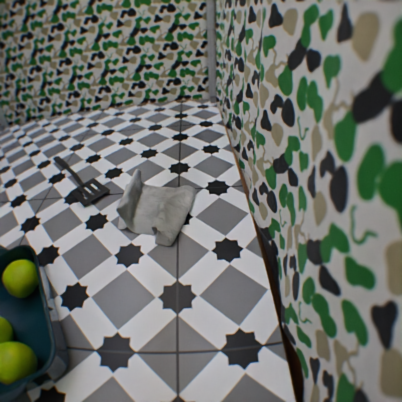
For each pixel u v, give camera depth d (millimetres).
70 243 481
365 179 150
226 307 371
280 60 300
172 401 263
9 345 249
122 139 829
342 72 169
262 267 425
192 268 431
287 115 319
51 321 286
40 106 1053
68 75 982
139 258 451
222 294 389
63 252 462
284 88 310
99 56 948
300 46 248
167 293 394
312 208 255
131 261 446
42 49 880
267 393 264
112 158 734
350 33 145
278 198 396
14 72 926
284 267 371
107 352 315
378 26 111
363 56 134
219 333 338
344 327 192
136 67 994
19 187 647
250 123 544
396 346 116
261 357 305
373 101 132
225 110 839
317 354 243
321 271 221
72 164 724
